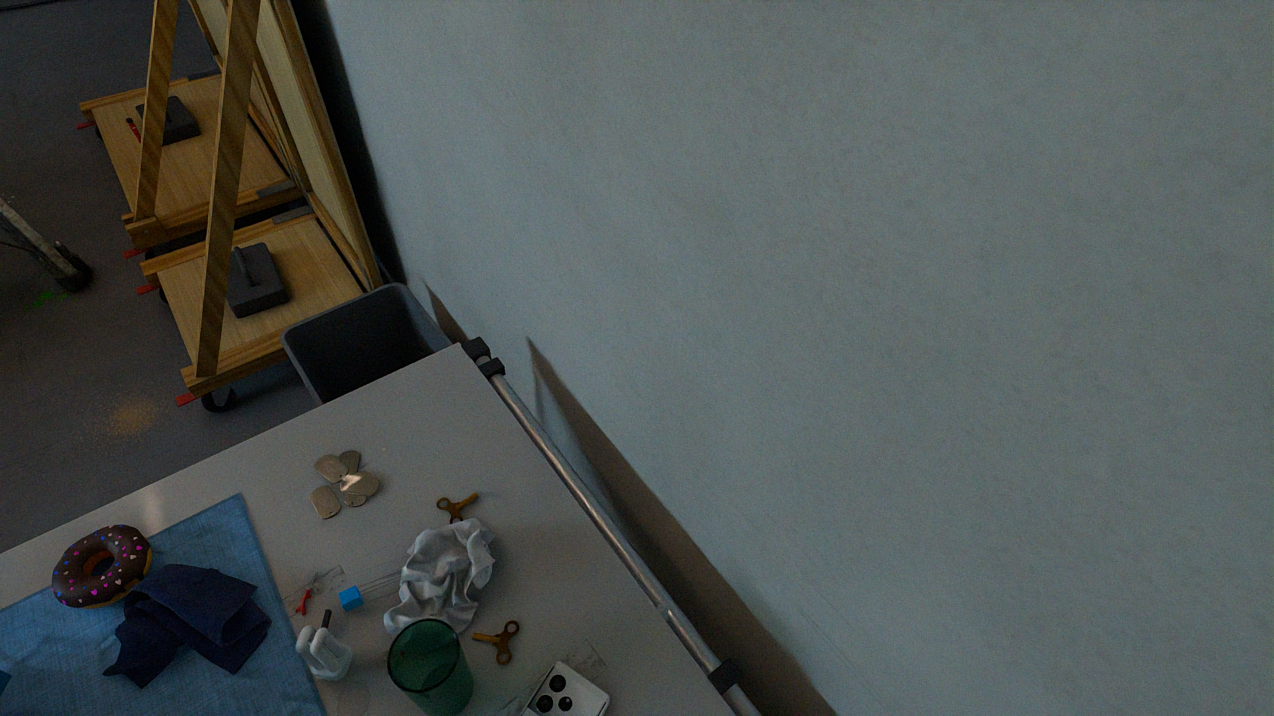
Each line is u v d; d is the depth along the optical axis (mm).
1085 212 313
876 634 623
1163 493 340
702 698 740
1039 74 303
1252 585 324
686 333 671
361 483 889
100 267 2113
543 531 862
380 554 833
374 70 1177
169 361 1879
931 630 551
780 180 469
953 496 463
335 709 718
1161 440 329
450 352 1053
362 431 950
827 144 421
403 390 1001
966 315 391
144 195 1915
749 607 841
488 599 802
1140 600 378
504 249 1019
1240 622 336
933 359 425
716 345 634
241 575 807
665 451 846
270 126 2247
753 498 706
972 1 313
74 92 2784
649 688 745
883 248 420
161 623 731
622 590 816
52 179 2396
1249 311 277
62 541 826
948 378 422
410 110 1105
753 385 611
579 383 1003
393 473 908
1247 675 345
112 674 720
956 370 414
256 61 1741
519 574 824
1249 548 317
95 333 1935
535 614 793
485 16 733
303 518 860
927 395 443
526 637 775
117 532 797
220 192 1380
